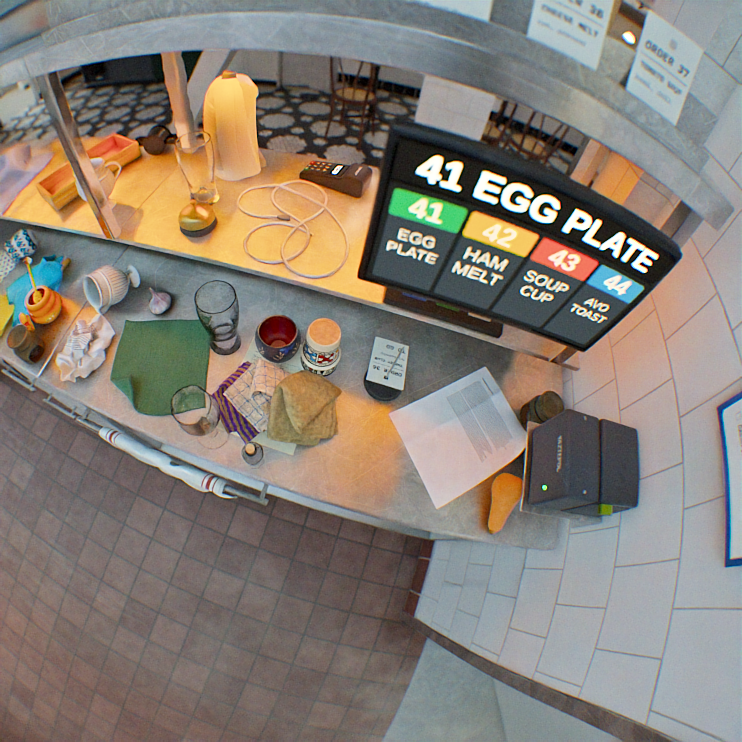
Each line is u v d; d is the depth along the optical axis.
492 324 0.585
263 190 0.801
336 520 1.369
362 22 0.238
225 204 0.772
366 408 0.690
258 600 1.186
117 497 1.385
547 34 0.183
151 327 0.781
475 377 0.724
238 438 0.656
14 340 0.675
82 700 0.809
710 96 0.183
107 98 3.897
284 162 0.870
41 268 0.846
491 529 0.538
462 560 0.917
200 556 1.275
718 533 0.160
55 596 1.097
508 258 0.338
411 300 0.610
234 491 0.659
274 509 1.393
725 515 0.154
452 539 0.983
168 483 1.435
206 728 0.828
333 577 1.241
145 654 1.014
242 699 0.932
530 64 0.210
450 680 0.942
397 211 0.346
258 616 1.149
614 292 0.301
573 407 0.664
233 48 0.293
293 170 0.849
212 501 1.403
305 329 0.786
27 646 0.910
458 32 0.217
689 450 0.279
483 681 0.910
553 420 0.478
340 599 1.190
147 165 0.880
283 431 0.628
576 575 0.428
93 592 1.140
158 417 0.673
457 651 0.651
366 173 0.764
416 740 0.768
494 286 0.378
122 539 1.287
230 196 0.789
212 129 0.716
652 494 0.332
